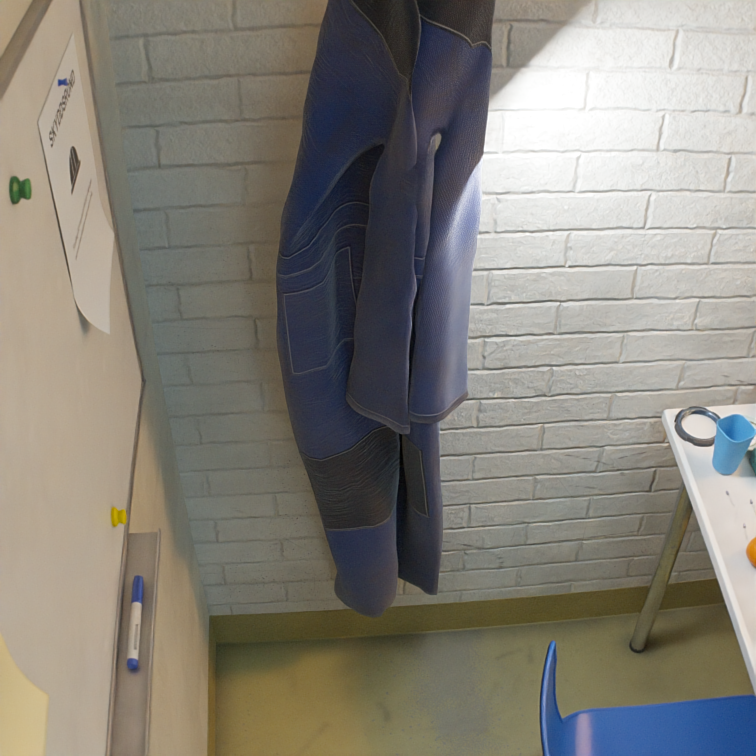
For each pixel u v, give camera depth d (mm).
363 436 1823
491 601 2408
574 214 1698
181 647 1876
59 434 1042
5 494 838
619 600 2461
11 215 889
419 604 2392
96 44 1323
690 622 2483
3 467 838
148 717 1160
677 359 1941
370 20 1294
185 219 1636
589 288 1807
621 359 1928
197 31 1420
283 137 1554
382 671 2382
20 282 917
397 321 1559
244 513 2123
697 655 2411
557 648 2432
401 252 1477
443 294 1536
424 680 2365
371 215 1496
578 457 2099
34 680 870
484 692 2342
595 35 1479
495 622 2469
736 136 1615
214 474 2037
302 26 1433
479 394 1955
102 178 1312
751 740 1741
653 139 1610
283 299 1558
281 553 2221
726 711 1775
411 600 2378
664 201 1694
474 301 1804
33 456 936
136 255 1638
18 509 874
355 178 1520
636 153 1626
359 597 2129
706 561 2396
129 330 1487
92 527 1168
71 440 1094
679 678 2364
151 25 1405
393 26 1273
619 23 1467
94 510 1186
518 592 2397
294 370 1659
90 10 1278
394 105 1358
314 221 1509
